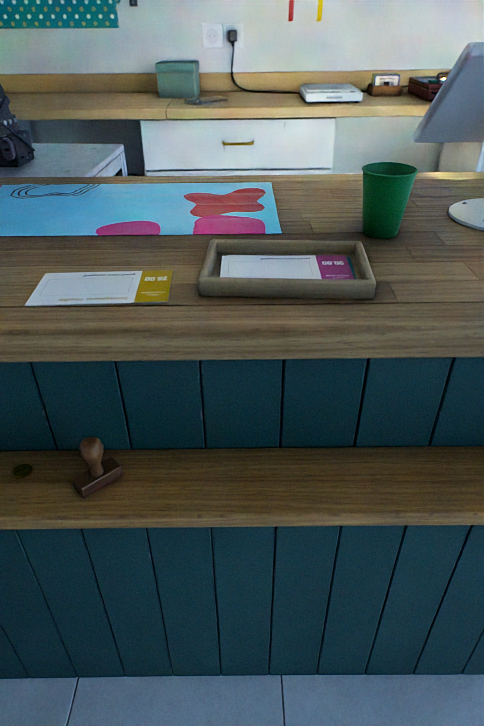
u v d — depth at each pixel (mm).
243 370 586
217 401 613
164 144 1914
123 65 2158
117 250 694
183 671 1018
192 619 904
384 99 1948
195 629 924
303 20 2070
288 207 839
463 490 595
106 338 525
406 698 1063
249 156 1940
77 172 1163
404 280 609
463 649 969
